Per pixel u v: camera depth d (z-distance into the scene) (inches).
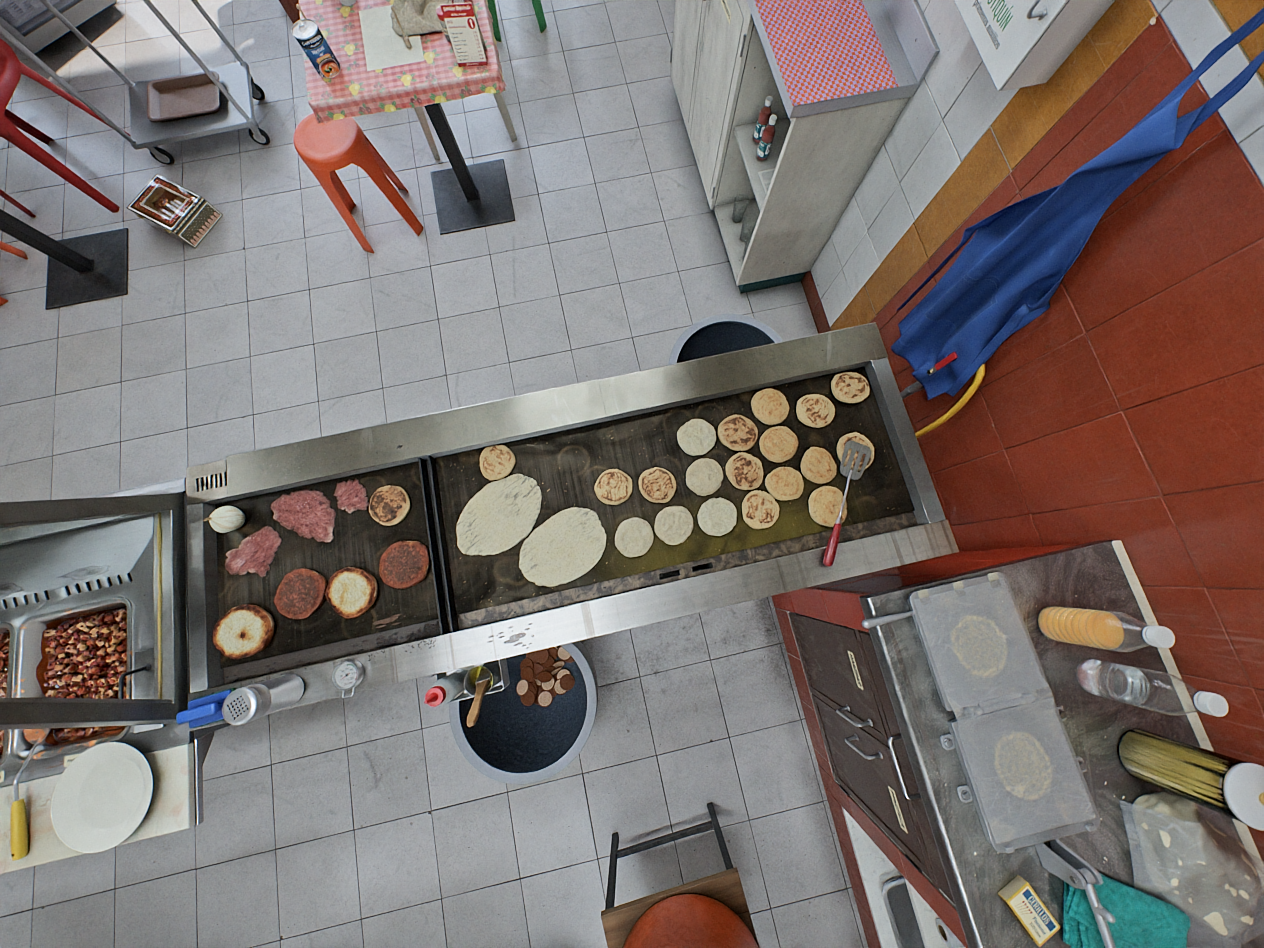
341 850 66.22
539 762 56.31
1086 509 42.09
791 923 64.33
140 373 81.69
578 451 42.05
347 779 68.12
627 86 95.09
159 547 37.98
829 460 41.22
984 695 36.71
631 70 95.85
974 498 55.14
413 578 38.79
